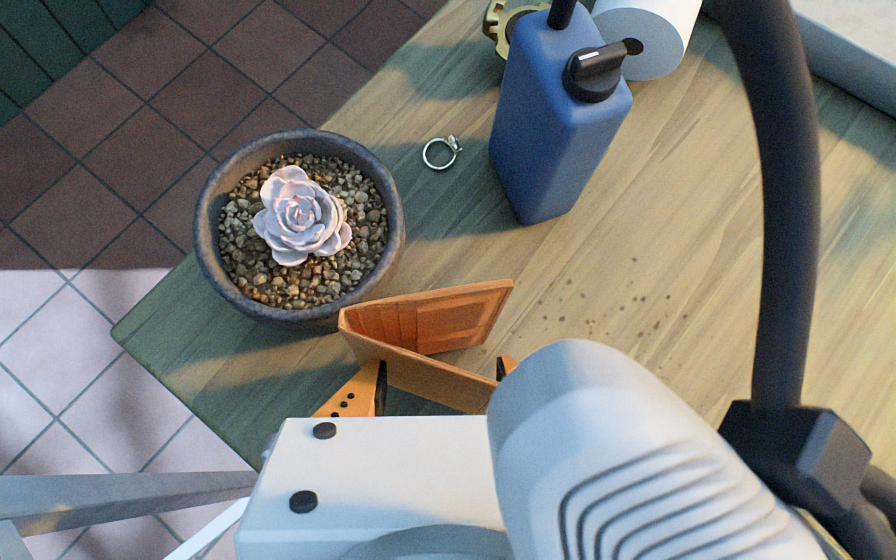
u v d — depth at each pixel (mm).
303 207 258
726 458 85
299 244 251
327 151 281
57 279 1284
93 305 1270
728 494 82
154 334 329
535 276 343
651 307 340
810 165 79
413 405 321
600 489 78
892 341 337
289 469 143
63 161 1365
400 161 363
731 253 350
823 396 328
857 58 358
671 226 354
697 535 80
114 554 1132
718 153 369
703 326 337
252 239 271
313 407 319
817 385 329
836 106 381
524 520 81
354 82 1443
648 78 373
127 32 1469
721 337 336
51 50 1364
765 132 78
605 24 348
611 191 360
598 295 341
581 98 242
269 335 330
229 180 272
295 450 150
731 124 375
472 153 365
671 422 79
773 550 82
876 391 329
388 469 143
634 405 78
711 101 380
